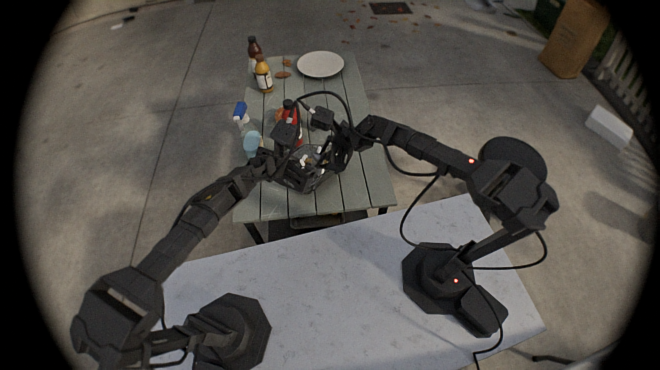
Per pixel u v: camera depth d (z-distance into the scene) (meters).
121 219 1.575
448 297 0.715
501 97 2.194
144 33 2.910
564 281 1.352
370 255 0.814
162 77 2.383
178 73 2.408
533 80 2.347
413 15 3.011
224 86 2.277
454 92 2.219
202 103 2.158
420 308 0.730
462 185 1.705
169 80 2.352
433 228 0.862
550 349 1.170
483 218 0.880
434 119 2.037
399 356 0.664
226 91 2.238
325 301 0.742
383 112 2.080
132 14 3.267
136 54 2.646
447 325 0.703
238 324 0.634
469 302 0.685
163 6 3.334
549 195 0.404
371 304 0.737
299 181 0.623
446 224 0.870
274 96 1.233
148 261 0.373
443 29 2.833
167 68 2.464
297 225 1.321
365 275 0.782
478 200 0.425
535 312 0.711
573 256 1.428
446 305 0.724
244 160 1.026
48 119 2.131
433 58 2.502
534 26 2.997
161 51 2.650
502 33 2.833
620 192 1.665
